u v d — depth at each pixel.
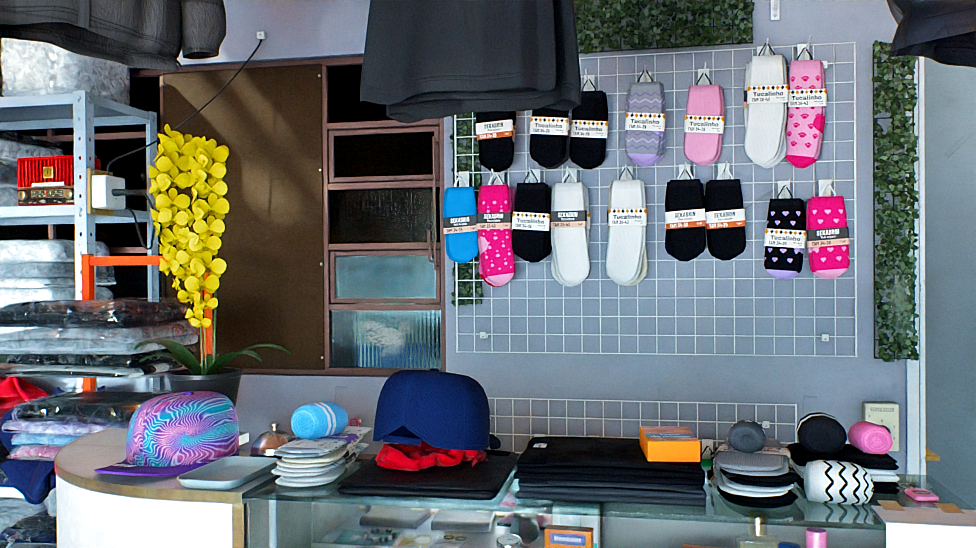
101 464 1.384
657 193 2.256
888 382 2.146
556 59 1.104
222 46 2.505
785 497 1.103
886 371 2.147
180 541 1.219
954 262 3.260
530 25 1.123
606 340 2.287
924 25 0.556
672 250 2.162
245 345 2.526
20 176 2.280
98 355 1.793
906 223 2.098
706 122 2.169
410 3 1.181
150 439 1.317
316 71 2.473
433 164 2.379
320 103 2.471
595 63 2.286
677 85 2.243
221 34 1.404
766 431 2.207
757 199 2.205
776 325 2.199
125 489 1.242
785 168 2.191
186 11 1.372
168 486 1.238
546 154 2.200
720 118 2.162
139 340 1.775
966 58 0.723
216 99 2.537
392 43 1.187
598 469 1.130
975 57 0.725
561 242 2.212
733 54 2.214
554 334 2.283
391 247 2.438
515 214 2.215
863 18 2.149
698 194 2.142
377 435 1.214
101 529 1.270
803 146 2.125
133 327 1.772
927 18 0.557
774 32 2.193
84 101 2.202
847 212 2.162
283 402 2.477
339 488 1.185
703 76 2.185
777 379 2.200
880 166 2.112
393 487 1.173
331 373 2.478
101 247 2.464
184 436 1.327
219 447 1.368
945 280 3.267
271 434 1.392
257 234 2.515
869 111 2.149
